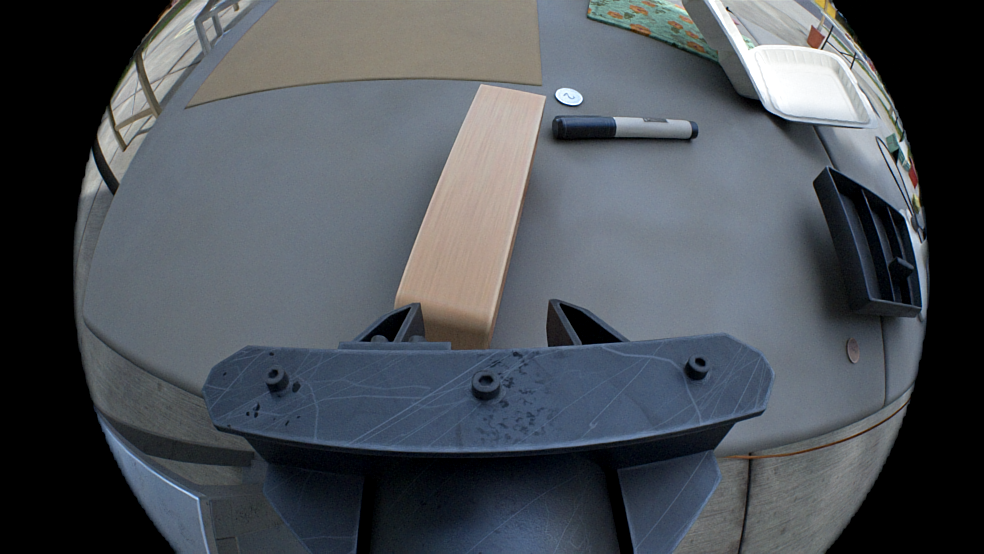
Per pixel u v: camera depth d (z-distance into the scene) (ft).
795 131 1.148
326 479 0.243
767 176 0.989
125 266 0.702
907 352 0.747
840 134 1.254
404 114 0.962
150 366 0.609
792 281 0.827
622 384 0.200
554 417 0.184
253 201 0.817
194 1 8.336
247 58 1.116
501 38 1.163
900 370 0.714
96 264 0.685
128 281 0.685
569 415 0.185
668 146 0.984
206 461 1.447
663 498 0.232
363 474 0.247
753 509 2.561
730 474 2.743
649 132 0.950
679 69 1.194
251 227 0.785
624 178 0.913
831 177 0.754
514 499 0.194
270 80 1.035
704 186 0.932
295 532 0.201
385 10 1.252
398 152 0.900
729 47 0.962
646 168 0.936
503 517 0.184
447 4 1.282
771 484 2.666
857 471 2.550
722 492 2.668
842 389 0.695
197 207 0.802
